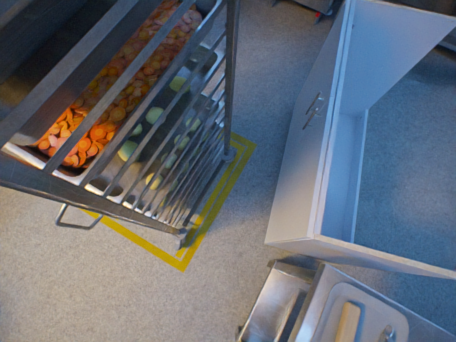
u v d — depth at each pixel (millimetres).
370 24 1030
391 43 1083
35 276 1381
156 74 509
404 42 1063
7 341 1284
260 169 1602
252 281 1398
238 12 564
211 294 1373
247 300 1368
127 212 553
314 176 762
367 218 1522
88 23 382
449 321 1360
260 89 1788
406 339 557
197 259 1427
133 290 1371
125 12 311
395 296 1392
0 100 338
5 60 239
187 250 1440
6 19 218
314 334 556
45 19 253
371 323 579
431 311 1373
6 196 1512
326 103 850
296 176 1011
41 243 1434
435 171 1626
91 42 288
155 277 1393
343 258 978
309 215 709
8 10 204
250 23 1974
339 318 580
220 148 1323
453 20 933
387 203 1553
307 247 950
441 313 1371
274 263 1224
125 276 1391
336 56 885
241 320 1338
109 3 396
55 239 1443
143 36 543
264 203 1535
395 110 1760
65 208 370
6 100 338
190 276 1399
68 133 462
